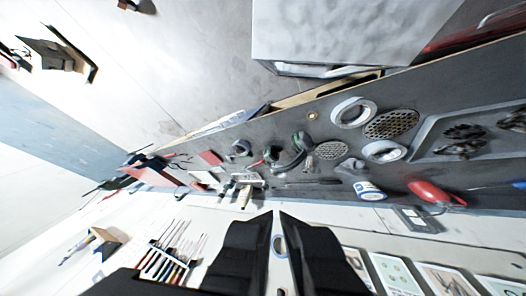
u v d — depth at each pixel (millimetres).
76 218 2013
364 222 534
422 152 395
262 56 337
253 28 300
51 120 2253
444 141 353
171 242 809
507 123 280
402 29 246
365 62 295
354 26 259
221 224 787
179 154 844
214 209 936
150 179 1498
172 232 887
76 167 2391
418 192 480
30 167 1994
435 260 371
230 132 553
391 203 552
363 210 576
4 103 1916
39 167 2061
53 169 2171
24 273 1164
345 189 662
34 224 1929
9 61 1531
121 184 1738
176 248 753
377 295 342
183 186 1554
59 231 1783
